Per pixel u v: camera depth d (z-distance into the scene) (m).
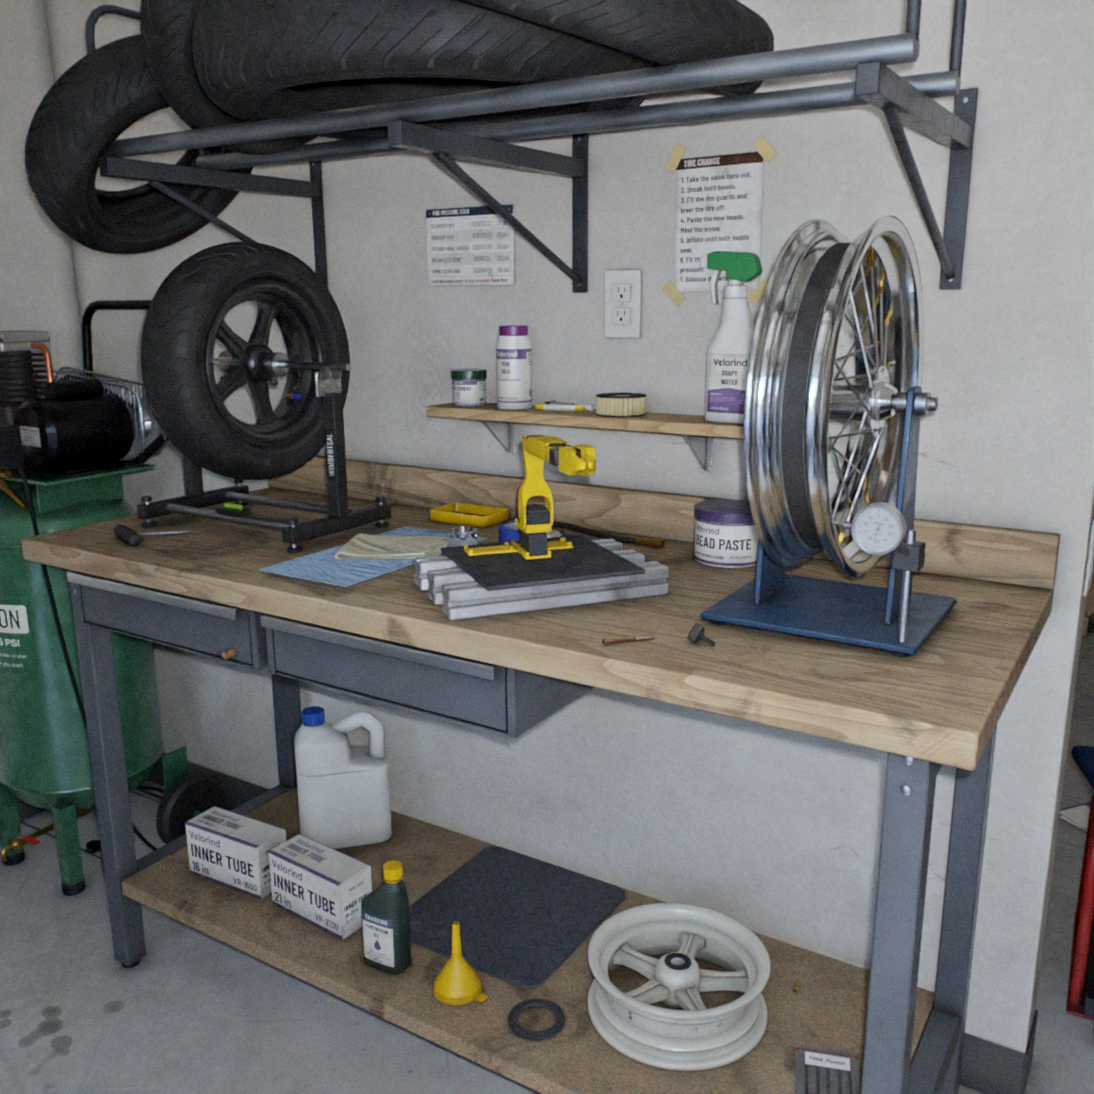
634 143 1.688
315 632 1.462
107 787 1.919
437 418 2.025
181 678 2.646
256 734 2.528
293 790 2.326
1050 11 1.343
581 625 1.316
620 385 1.793
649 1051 1.500
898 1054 1.153
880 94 1.032
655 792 1.928
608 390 1.808
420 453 2.067
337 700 2.346
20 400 2.249
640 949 1.703
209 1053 1.795
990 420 1.483
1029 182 1.396
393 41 1.157
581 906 1.871
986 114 1.407
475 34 1.164
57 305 2.517
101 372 2.567
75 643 2.179
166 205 1.986
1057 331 1.414
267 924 1.829
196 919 1.857
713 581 1.515
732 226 1.627
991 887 1.621
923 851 1.093
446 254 1.931
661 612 1.368
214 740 2.625
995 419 1.479
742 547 1.580
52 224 2.481
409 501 2.075
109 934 2.133
